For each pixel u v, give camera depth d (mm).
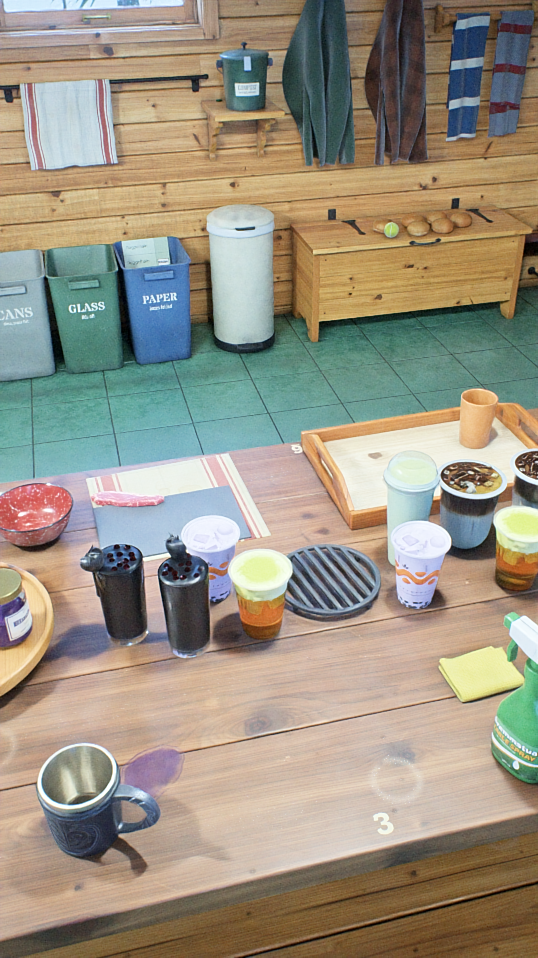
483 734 1186
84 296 3622
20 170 3696
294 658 1312
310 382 3716
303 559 1511
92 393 3662
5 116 3571
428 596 1385
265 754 1164
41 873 1025
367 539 1557
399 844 1050
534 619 1376
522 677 1254
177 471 1754
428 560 1324
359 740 1181
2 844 1058
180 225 3987
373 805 1095
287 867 1026
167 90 3666
